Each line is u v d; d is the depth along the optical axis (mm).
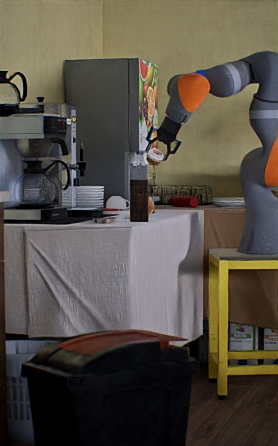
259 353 4743
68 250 3870
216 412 4181
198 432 3872
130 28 5810
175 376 2886
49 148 4100
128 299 3824
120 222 4047
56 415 2798
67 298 3874
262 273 4927
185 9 5726
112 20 5833
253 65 4459
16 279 3934
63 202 4384
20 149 4085
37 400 2866
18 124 4037
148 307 4047
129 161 5154
